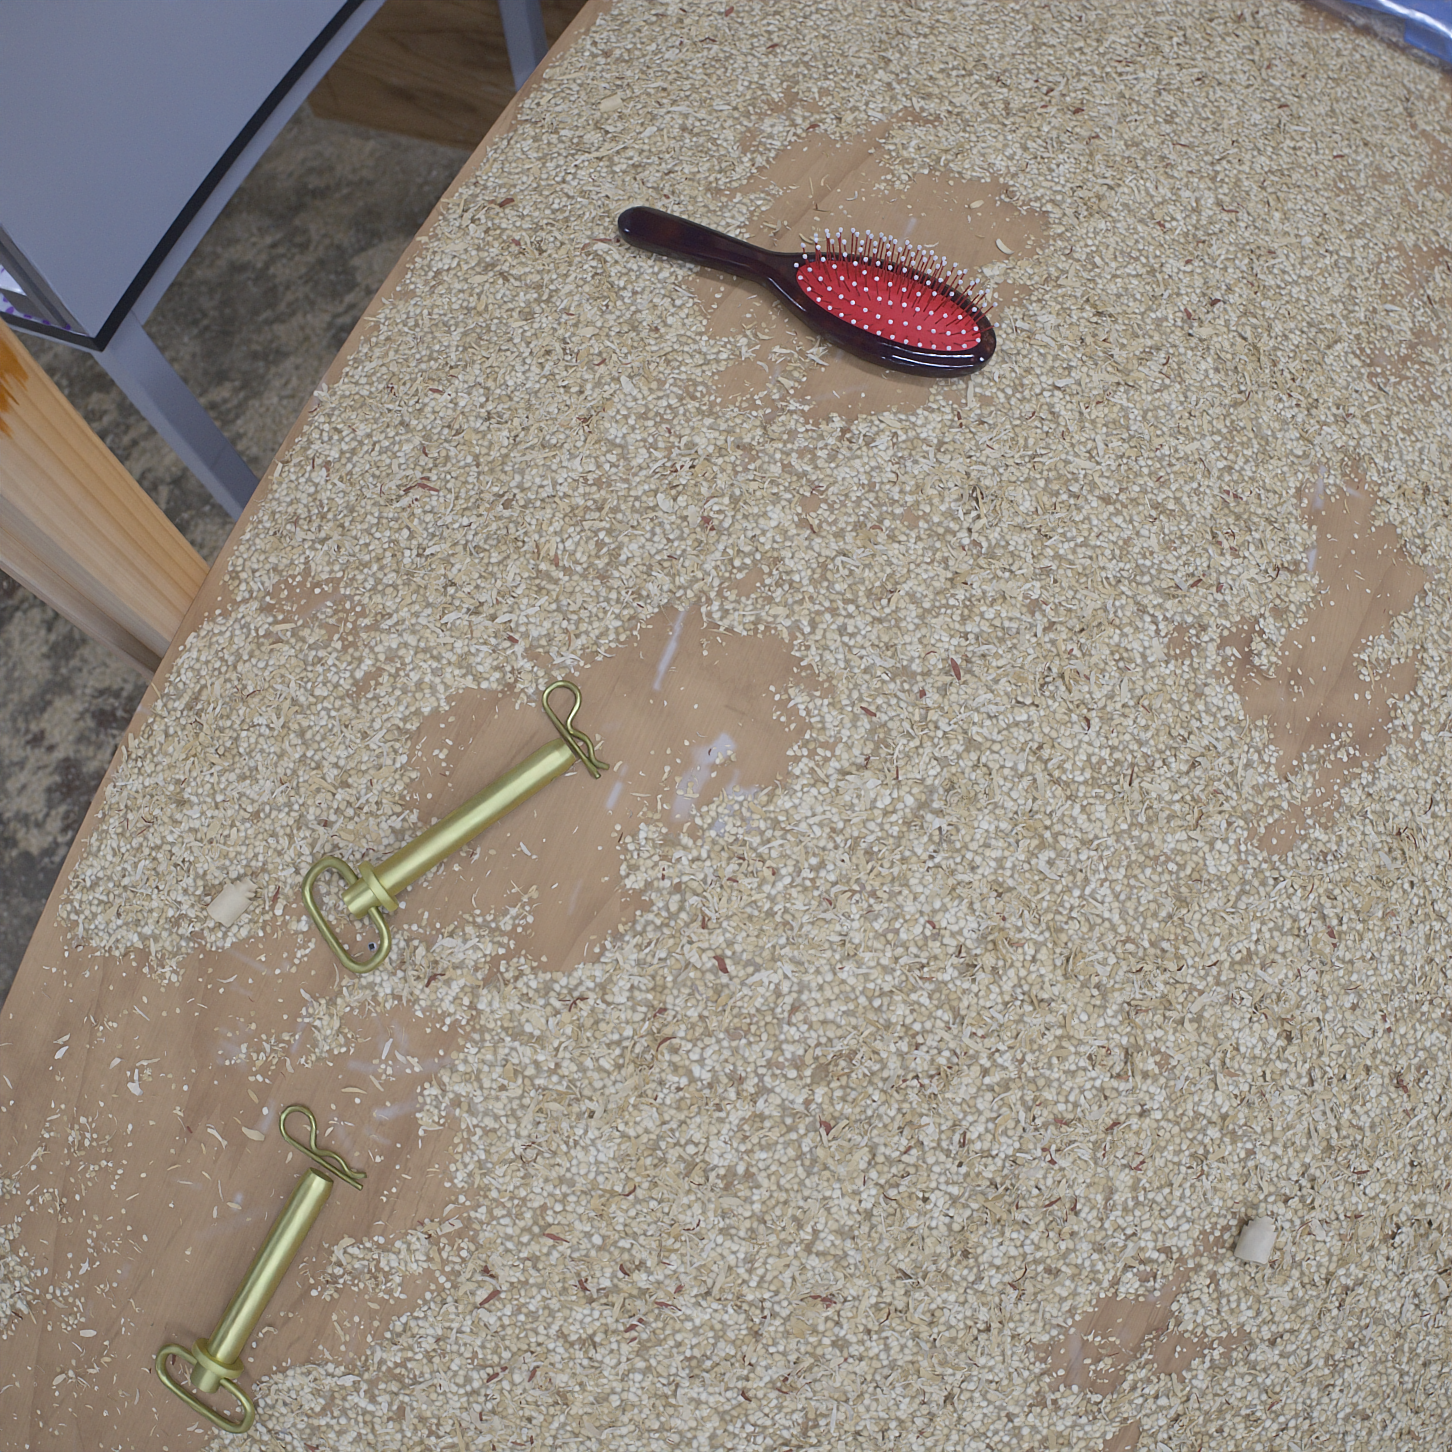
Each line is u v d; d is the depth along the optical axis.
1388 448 0.592
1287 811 0.538
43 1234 0.488
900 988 0.519
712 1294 0.478
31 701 1.490
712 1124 0.503
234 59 0.680
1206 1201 0.488
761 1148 0.501
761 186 0.639
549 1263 0.487
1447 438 0.595
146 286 0.730
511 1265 0.489
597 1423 0.467
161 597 0.541
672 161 0.643
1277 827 0.536
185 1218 0.493
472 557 0.574
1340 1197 0.484
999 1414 0.464
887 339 0.587
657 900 0.531
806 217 0.633
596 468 0.589
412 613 0.570
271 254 1.682
